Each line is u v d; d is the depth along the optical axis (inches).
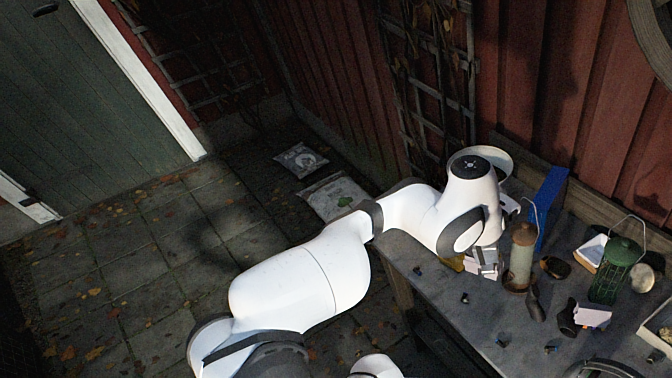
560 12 36.02
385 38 59.16
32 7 81.91
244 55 110.61
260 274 18.03
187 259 95.80
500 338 40.31
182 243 99.10
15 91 87.93
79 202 107.55
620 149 39.34
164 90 103.79
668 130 34.44
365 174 109.05
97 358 81.35
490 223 27.96
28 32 83.76
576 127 42.12
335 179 102.96
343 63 79.13
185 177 114.62
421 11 50.89
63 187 103.50
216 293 89.11
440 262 46.58
